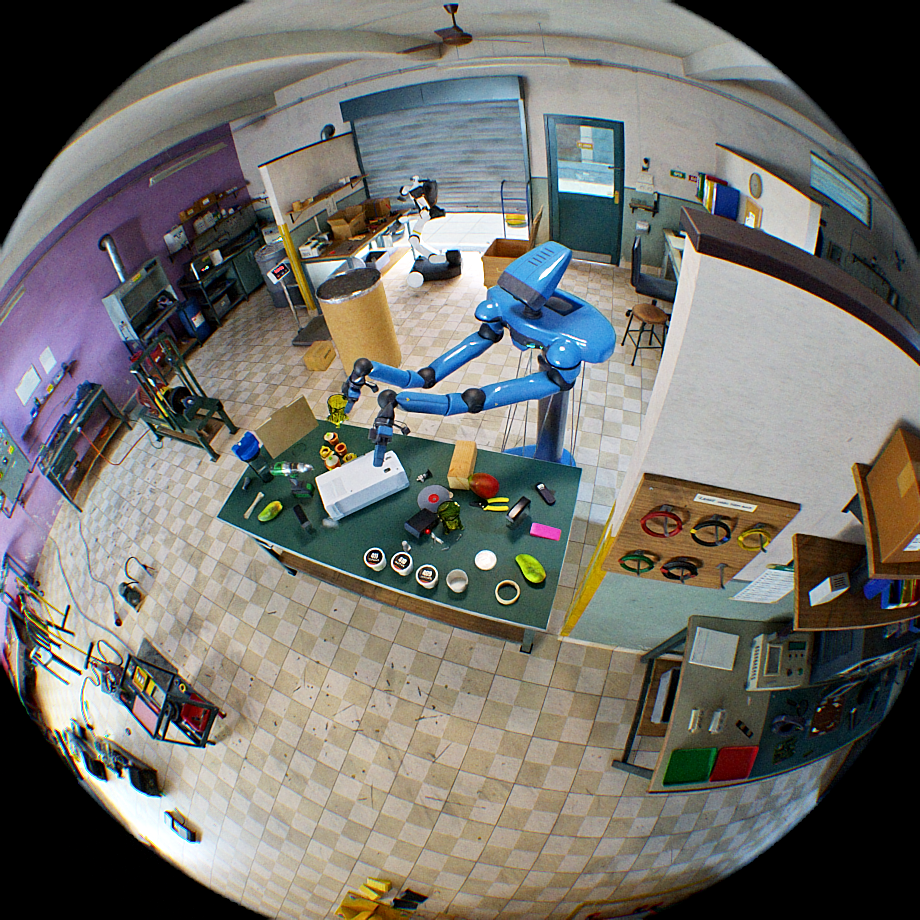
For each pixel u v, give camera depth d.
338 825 1.365
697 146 2.762
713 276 0.414
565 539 1.567
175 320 4.598
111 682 1.509
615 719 1.674
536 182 4.020
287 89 3.286
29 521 2.402
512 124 3.373
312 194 3.738
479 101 3.203
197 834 1.047
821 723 0.702
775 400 0.508
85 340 3.104
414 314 4.214
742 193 2.287
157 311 3.931
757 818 0.814
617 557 1.040
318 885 0.969
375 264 4.521
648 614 1.379
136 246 3.411
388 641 2.133
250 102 3.073
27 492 2.387
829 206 2.170
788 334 0.413
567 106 3.020
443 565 1.563
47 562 2.616
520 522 1.643
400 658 2.062
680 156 2.990
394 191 4.561
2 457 1.801
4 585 1.492
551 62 2.030
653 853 0.979
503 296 1.629
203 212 4.322
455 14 1.430
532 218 4.393
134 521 2.884
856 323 0.318
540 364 1.836
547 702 1.809
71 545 2.761
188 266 4.109
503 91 2.915
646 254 4.264
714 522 0.746
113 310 3.258
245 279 5.082
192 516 2.850
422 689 1.935
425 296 4.447
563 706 1.779
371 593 2.134
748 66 0.591
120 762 1.166
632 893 0.733
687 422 0.628
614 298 4.066
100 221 2.568
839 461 0.513
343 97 3.439
